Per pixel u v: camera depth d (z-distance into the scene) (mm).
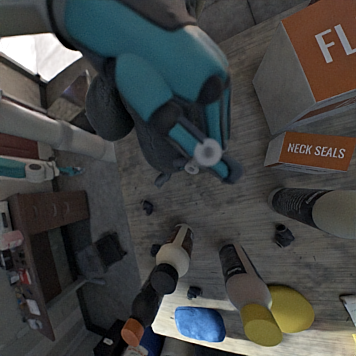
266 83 182
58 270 1694
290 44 124
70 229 1898
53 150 1936
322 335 198
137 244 344
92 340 1656
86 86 1105
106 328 1785
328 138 150
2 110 264
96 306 1824
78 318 1774
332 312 192
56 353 1419
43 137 365
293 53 124
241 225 244
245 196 238
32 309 1050
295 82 135
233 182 50
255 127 222
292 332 201
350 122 170
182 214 289
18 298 1208
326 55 112
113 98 119
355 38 102
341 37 106
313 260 200
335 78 112
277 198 190
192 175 274
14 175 374
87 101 121
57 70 1794
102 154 594
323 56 113
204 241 274
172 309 317
